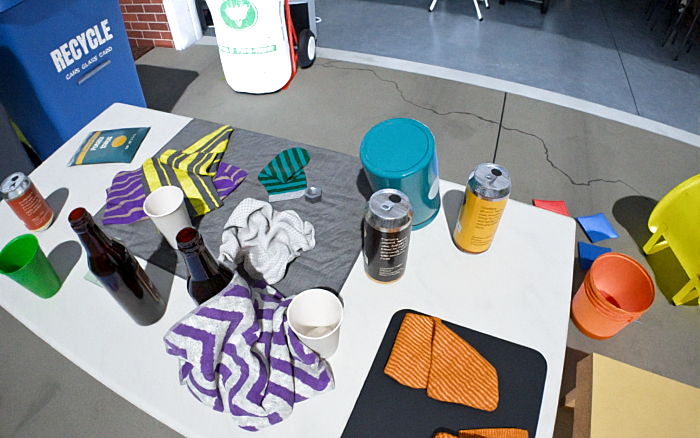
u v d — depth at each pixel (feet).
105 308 1.994
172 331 1.524
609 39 10.109
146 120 3.148
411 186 1.897
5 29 3.779
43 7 4.073
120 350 1.838
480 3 11.441
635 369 3.206
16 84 4.626
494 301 2.008
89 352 1.823
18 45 4.000
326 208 2.440
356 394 1.718
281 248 2.140
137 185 2.522
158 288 2.081
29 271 1.803
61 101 4.896
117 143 2.867
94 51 5.108
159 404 1.671
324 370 1.708
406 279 2.108
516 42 9.536
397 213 1.727
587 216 5.520
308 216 2.400
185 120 3.114
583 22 10.867
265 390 1.557
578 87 8.113
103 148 2.843
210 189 2.504
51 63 4.519
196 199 2.471
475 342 1.853
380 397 1.696
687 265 4.291
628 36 10.413
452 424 1.607
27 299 2.016
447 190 2.532
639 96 8.008
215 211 2.441
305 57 8.120
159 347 1.857
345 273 2.135
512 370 1.752
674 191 4.438
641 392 3.071
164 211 2.215
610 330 4.107
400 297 2.038
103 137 2.946
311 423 1.635
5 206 2.535
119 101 5.930
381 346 1.854
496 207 1.879
